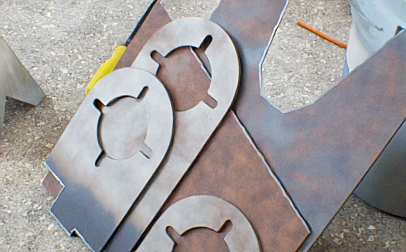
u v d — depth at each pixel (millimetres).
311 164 799
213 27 895
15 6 1347
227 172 852
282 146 823
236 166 847
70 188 969
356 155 771
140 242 903
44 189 1016
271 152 830
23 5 1350
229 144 858
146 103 924
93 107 973
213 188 859
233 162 850
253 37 872
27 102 1121
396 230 987
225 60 876
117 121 953
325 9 1383
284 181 814
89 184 951
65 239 953
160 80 933
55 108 1142
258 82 857
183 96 908
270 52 1274
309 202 792
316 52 1280
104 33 1294
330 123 795
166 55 930
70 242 950
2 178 1027
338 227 989
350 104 786
